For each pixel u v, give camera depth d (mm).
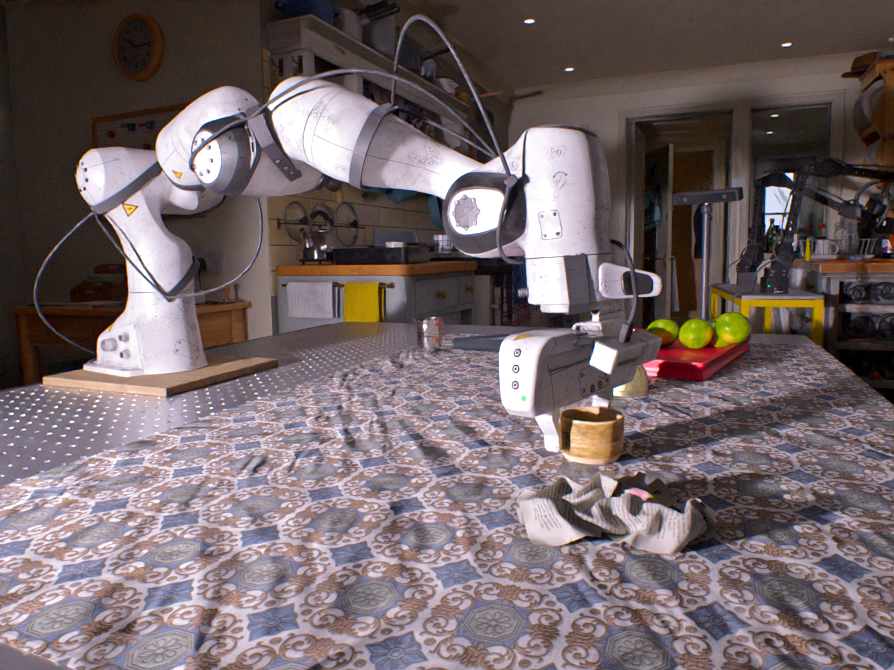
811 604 371
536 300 631
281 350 1430
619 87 4850
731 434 721
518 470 617
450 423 792
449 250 3124
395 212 3409
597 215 608
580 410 680
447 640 346
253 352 1406
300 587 404
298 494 564
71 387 1048
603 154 616
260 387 1031
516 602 383
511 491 563
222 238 2535
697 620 359
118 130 2690
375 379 1078
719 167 6278
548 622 361
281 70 2387
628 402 884
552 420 615
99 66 2708
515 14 3469
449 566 429
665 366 1047
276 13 2446
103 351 1100
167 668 323
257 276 2486
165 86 2572
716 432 731
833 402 859
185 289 1113
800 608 367
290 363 1256
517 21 3576
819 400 872
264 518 512
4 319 2969
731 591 389
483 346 1321
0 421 832
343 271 2355
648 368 1065
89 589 402
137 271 1057
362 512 522
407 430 764
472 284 2833
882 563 417
